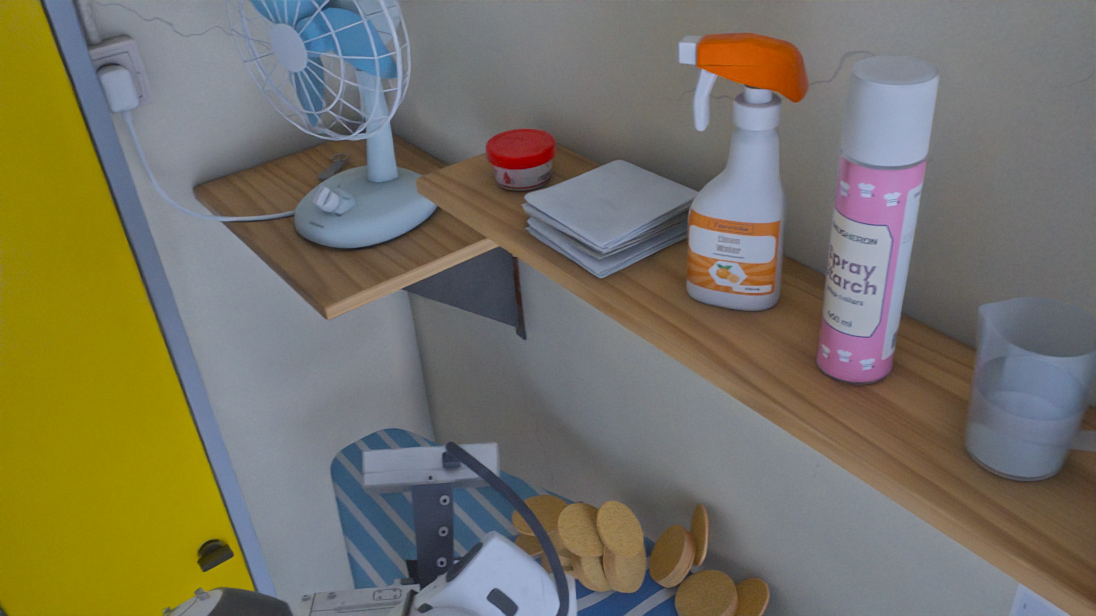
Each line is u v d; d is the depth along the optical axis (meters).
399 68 1.061
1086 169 0.642
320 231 1.190
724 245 0.797
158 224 1.365
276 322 1.553
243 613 0.503
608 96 1.020
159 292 0.955
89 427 0.970
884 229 0.664
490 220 0.987
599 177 0.971
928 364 0.756
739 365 0.769
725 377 0.762
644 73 0.959
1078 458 0.664
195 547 1.113
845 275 0.696
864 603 1.015
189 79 1.307
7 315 0.874
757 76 0.720
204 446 1.070
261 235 1.238
